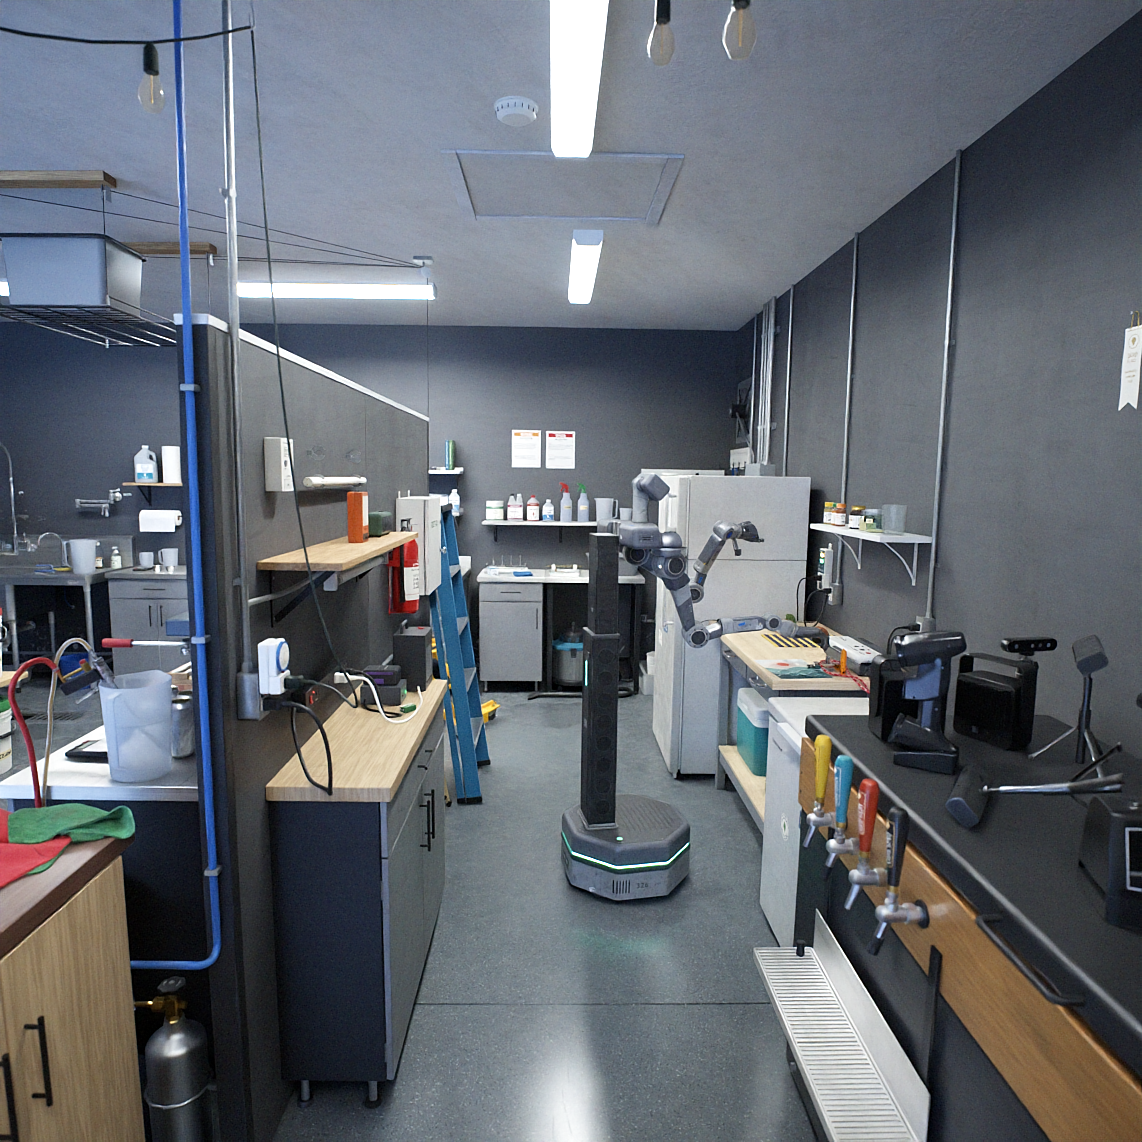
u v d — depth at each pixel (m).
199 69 2.152
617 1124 1.920
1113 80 1.891
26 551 5.989
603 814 3.030
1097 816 1.085
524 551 6.115
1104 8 1.796
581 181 2.963
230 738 1.605
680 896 2.999
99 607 6.105
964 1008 1.188
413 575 3.132
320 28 1.951
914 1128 1.313
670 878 2.956
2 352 5.845
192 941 1.950
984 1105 1.134
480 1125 1.911
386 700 2.453
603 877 2.925
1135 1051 0.834
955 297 2.672
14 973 1.186
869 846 1.435
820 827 1.851
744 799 3.493
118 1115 1.475
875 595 3.329
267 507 1.807
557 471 6.042
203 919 1.943
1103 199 1.933
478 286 4.660
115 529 6.031
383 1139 1.863
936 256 2.807
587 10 1.756
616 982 2.477
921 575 2.911
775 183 2.958
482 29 1.953
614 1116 1.945
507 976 2.499
